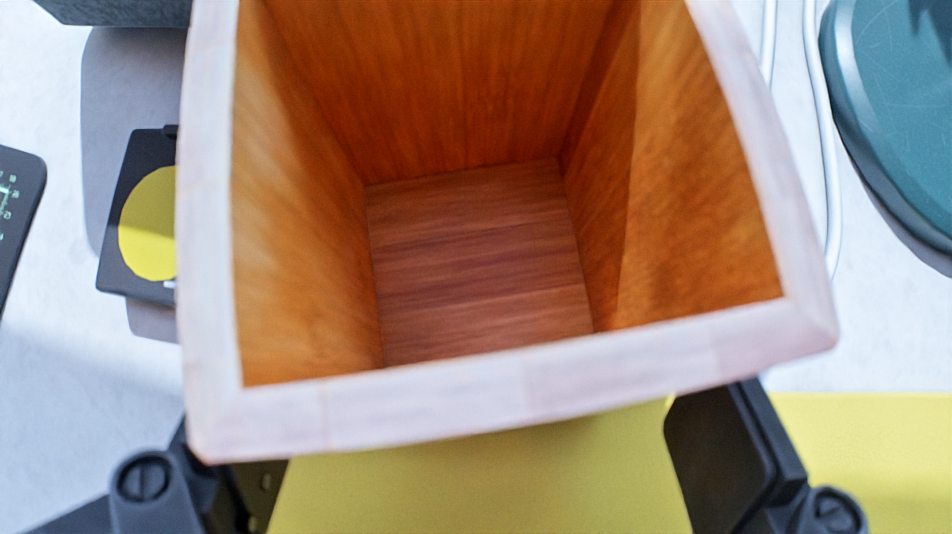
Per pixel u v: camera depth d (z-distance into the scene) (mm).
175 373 166
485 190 166
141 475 63
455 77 114
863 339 166
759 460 74
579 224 155
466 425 53
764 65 179
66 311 170
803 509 66
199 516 62
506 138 150
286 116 88
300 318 81
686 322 56
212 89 62
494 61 110
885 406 158
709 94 66
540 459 158
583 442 159
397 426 53
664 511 154
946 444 155
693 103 71
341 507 155
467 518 155
